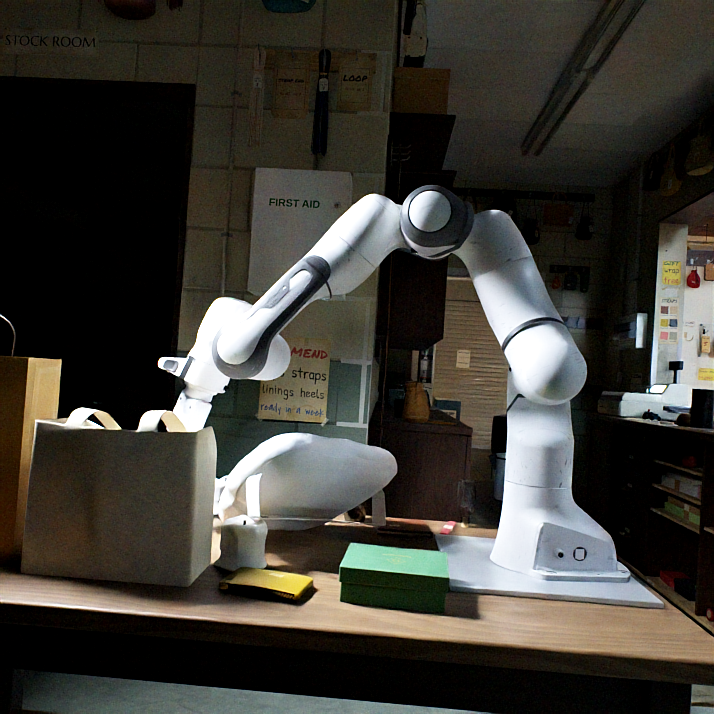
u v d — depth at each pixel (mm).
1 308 4753
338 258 1094
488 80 3751
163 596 844
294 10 2201
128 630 784
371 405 2636
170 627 781
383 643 766
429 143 2749
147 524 885
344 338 2236
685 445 3350
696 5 2902
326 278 1075
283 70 2230
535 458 1035
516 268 1049
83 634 848
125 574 890
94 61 2314
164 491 885
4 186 4543
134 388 5207
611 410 4049
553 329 1014
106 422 976
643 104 3927
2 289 4750
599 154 4803
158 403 5173
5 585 848
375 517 1245
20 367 939
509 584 957
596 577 998
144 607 802
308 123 2263
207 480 950
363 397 2227
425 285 2533
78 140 5263
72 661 848
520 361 1011
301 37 2275
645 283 4722
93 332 5777
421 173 2547
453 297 10329
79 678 2096
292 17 2279
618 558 3714
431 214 1018
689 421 3186
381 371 5621
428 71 2533
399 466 2459
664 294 4521
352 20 2264
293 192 2107
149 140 5150
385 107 2249
